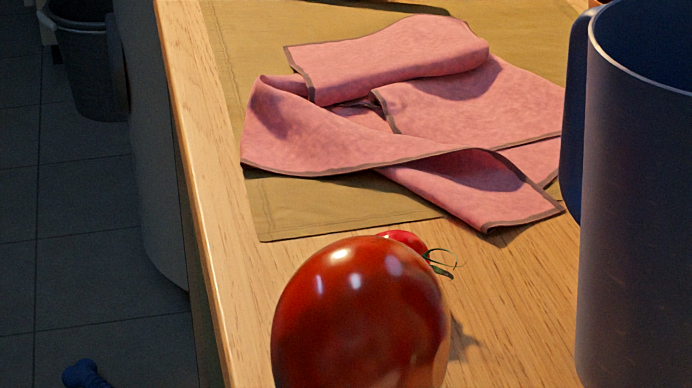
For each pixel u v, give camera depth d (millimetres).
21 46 3051
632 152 436
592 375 509
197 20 898
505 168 679
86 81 2608
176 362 1928
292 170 693
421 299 452
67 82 2856
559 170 554
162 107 1805
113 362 1930
